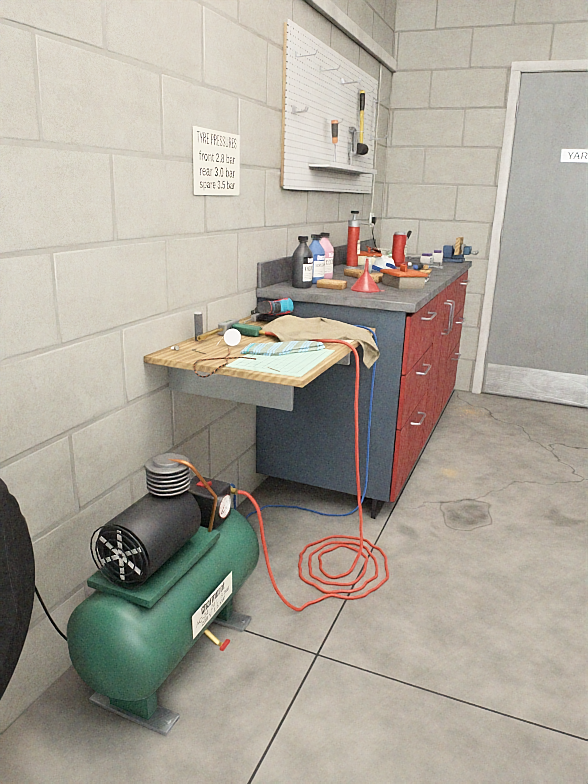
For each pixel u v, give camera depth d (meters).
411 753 1.366
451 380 3.584
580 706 1.502
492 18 3.321
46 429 1.380
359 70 2.979
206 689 1.535
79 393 1.468
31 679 1.448
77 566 1.555
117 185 1.481
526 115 3.397
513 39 3.311
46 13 1.194
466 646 1.708
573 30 3.183
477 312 3.827
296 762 1.338
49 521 1.433
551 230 3.519
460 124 3.551
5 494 0.974
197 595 1.444
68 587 1.533
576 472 2.839
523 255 3.621
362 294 2.223
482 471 2.827
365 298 2.138
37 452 1.364
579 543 2.242
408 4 3.472
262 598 1.896
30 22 1.161
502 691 1.549
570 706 1.502
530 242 3.584
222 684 1.553
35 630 1.439
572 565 2.104
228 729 1.419
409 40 3.528
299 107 2.369
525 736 1.414
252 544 1.699
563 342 3.670
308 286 2.332
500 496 2.591
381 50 3.254
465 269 3.300
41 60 1.203
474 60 3.421
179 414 1.919
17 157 1.189
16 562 1.006
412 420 2.451
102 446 1.581
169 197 1.693
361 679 1.582
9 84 1.142
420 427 2.688
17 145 1.185
